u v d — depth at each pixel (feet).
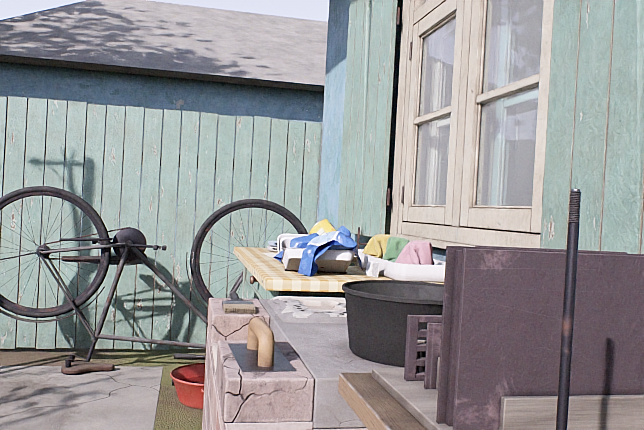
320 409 2.891
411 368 2.574
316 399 2.887
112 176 12.280
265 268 6.253
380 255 7.021
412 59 7.629
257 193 12.888
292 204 13.041
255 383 2.825
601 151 3.641
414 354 2.575
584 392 2.031
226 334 4.408
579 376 2.026
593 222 3.684
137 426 8.444
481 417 1.956
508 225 5.141
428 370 2.462
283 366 3.052
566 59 4.089
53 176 12.050
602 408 2.011
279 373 2.935
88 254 12.212
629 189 3.363
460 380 1.938
